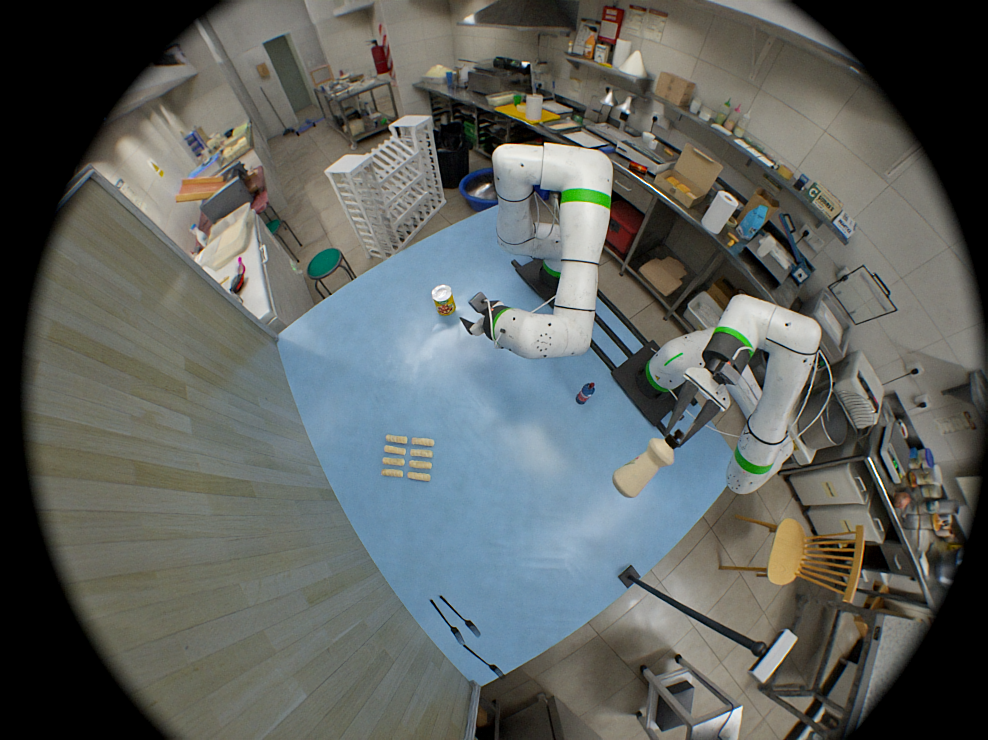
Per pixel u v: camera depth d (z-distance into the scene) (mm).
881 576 944
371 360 1088
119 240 293
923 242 520
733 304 518
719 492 922
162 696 105
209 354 583
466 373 1070
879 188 590
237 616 277
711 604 1458
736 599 1448
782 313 425
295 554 534
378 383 1058
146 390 316
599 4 952
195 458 390
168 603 183
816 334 368
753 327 476
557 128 1729
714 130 1067
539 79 1887
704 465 958
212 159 1663
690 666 1163
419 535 891
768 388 504
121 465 213
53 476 113
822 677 1050
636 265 2142
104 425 204
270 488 599
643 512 912
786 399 467
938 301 552
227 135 2079
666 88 1104
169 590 196
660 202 1586
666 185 1391
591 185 562
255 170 2012
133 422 263
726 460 961
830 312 1149
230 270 1249
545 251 978
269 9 1788
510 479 953
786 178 934
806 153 816
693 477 945
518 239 915
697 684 1235
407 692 471
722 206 1147
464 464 968
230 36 1760
